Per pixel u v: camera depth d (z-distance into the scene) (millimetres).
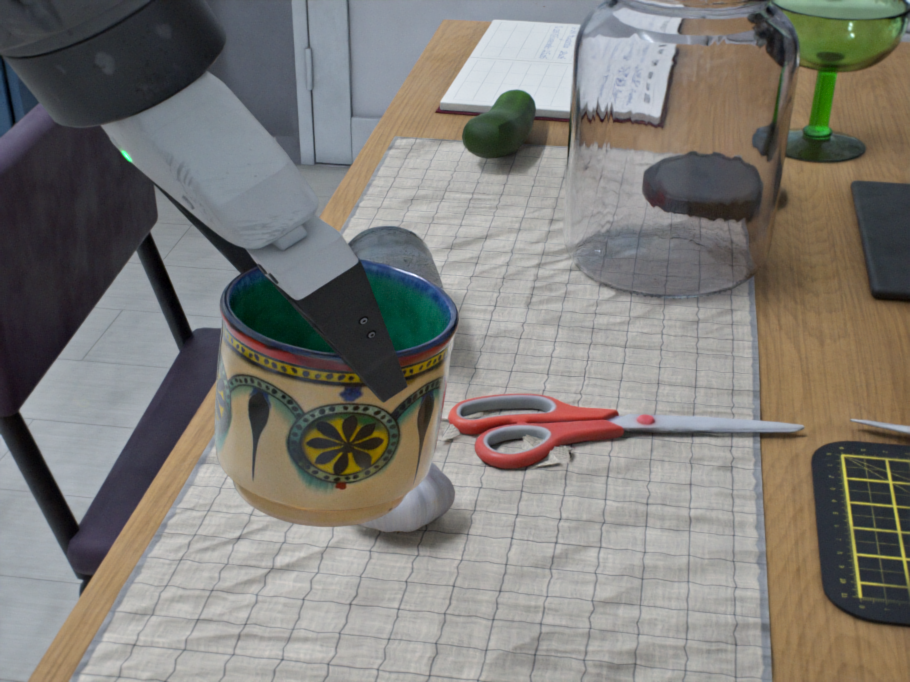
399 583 750
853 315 1023
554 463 842
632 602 737
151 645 706
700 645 707
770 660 698
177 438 1322
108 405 2221
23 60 414
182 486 830
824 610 734
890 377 946
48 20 386
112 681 683
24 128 1118
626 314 1021
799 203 1203
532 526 795
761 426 877
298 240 429
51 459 2087
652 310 1027
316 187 3001
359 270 433
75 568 1194
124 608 731
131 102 419
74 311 1221
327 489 517
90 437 2140
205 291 2570
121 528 1198
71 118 428
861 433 884
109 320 2470
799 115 1395
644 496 821
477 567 762
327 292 432
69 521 1188
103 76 412
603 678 687
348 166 3097
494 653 702
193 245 2743
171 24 415
